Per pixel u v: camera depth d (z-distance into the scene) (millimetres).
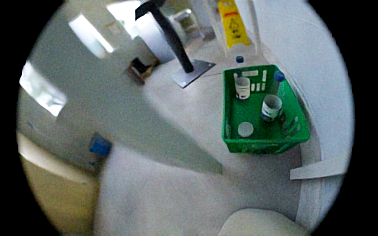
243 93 421
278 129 340
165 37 683
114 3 857
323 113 118
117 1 877
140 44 1765
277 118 364
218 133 505
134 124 63
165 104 900
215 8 2033
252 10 355
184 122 665
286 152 276
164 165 555
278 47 345
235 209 270
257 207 230
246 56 735
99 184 796
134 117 63
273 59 455
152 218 380
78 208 416
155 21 547
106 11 819
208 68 878
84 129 996
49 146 474
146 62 1996
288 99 250
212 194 353
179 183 451
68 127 769
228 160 406
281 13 152
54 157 485
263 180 280
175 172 497
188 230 284
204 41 1578
